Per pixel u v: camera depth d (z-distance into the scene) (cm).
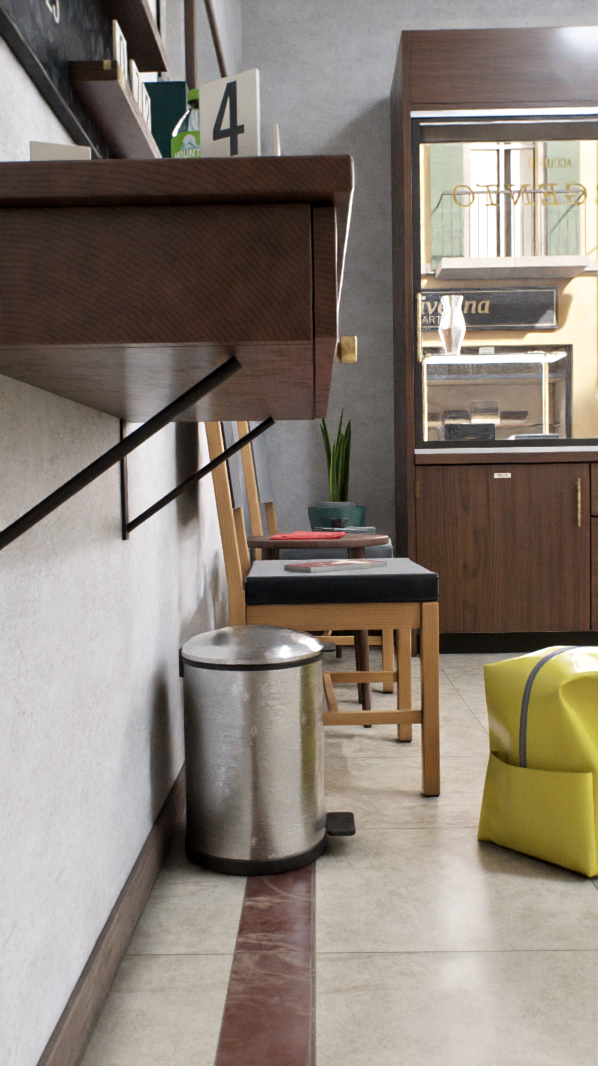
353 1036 102.9
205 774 148.6
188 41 202.8
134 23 118.5
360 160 379.6
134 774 135.4
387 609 181.2
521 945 122.8
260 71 378.4
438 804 178.3
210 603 235.0
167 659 166.6
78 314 64.7
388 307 382.1
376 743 222.1
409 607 181.3
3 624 80.0
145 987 113.9
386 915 132.1
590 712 150.5
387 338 382.7
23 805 84.6
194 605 204.4
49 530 94.2
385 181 379.8
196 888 142.2
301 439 384.8
